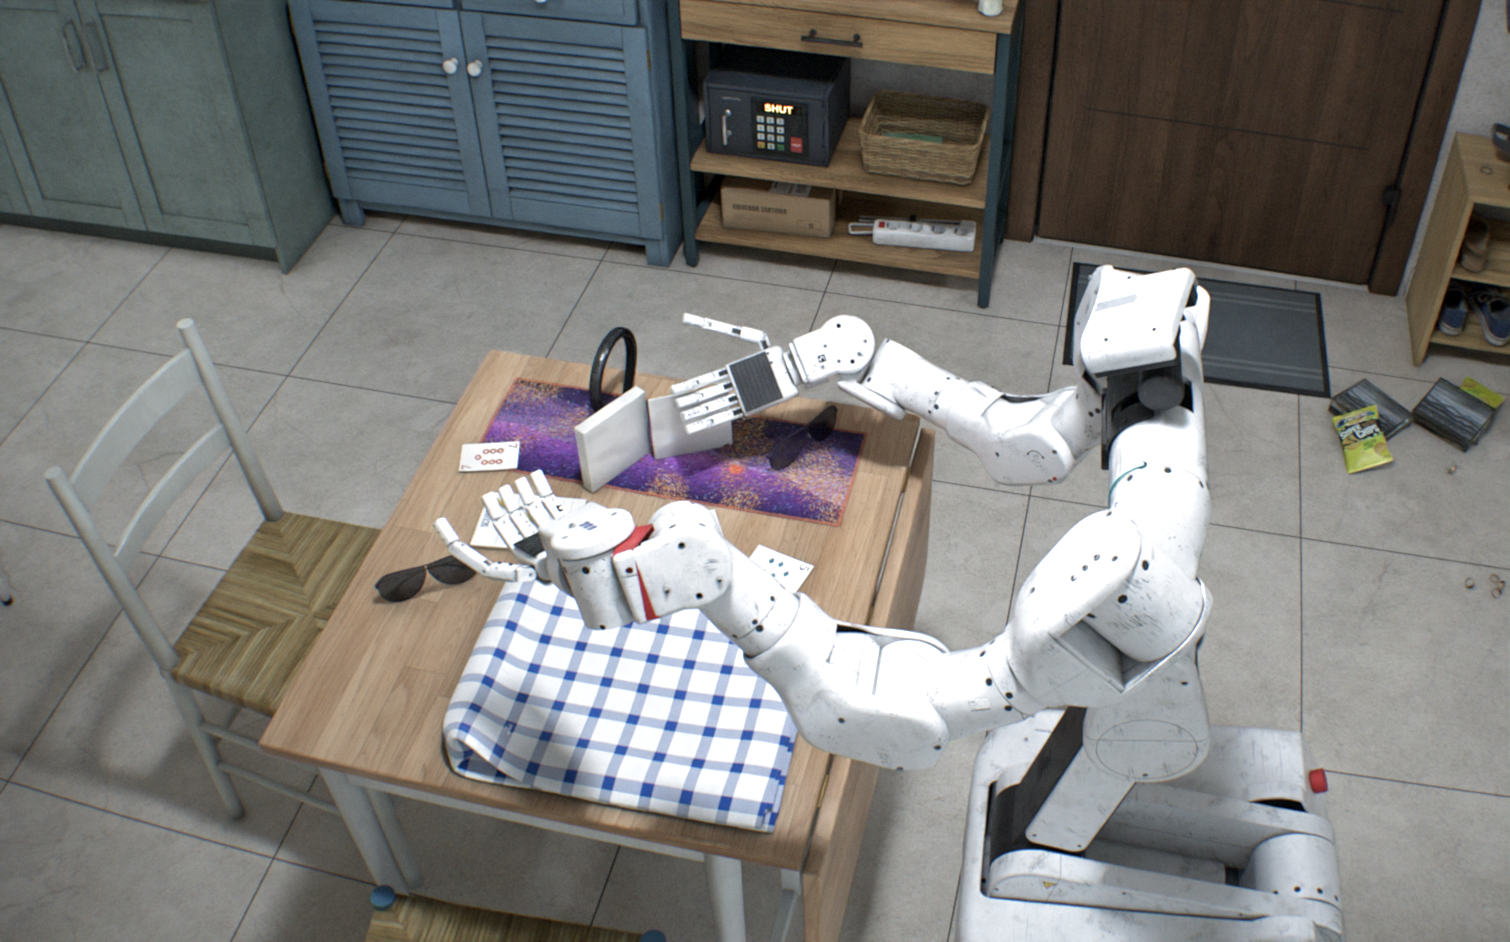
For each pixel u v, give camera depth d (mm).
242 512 3100
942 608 2966
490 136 3585
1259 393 3482
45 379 3404
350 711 1836
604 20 3304
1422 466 3309
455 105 3542
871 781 2133
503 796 1753
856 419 2274
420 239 3856
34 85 3445
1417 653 2900
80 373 3423
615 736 1811
